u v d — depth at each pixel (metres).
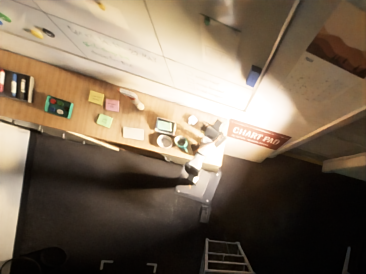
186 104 1.172
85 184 1.716
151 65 0.803
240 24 0.520
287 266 2.419
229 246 1.993
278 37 0.537
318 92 0.772
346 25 0.471
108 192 1.774
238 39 0.572
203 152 0.852
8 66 0.936
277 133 1.357
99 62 0.859
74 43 0.756
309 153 2.189
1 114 0.947
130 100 1.016
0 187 1.387
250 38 0.560
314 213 2.453
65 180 1.671
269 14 0.475
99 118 1.056
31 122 0.983
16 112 0.962
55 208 1.671
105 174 1.752
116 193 1.793
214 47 0.625
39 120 0.990
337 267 2.656
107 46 0.733
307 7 0.450
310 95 0.805
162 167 1.883
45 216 1.657
